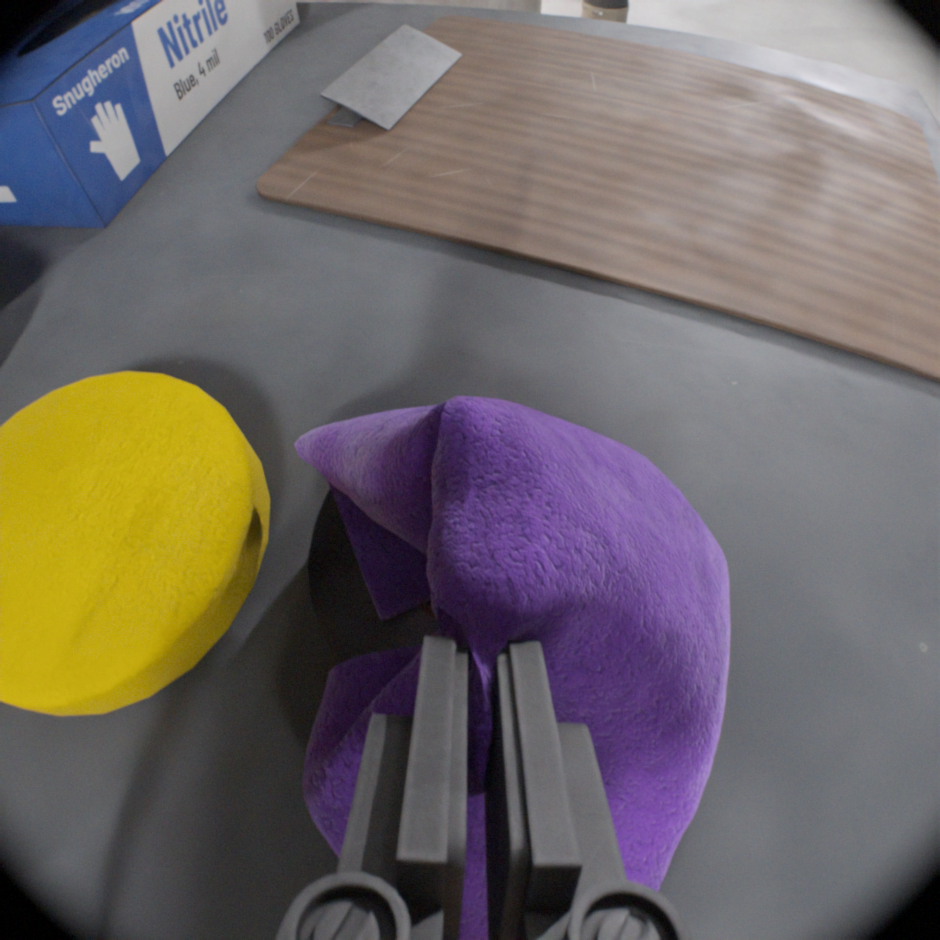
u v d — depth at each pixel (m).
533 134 0.256
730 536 0.154
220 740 0.129
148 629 0.119
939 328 0.190
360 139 0.257
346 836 0.060
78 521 0.132
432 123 0.263
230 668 0.138
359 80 0.266
